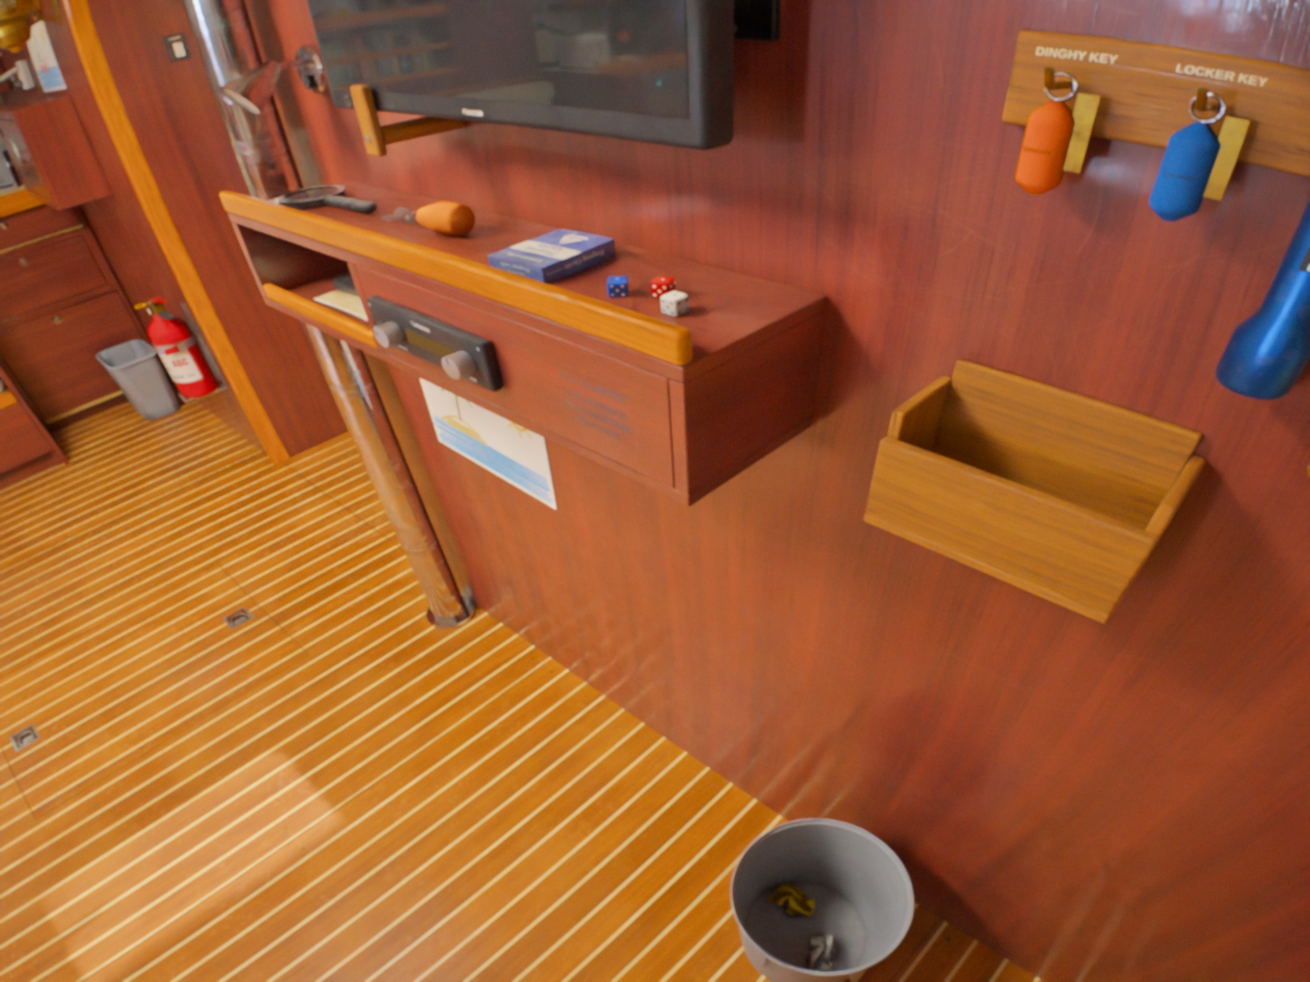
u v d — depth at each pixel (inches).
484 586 64.78
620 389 22.27
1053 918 36.67
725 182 23.41
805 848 44.19
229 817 52.55
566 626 57.25
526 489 46.94
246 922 46.06
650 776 55.08
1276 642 20.01
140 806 53.08
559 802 53.54
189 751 57.27
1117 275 17.45
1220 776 24.07
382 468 54.09
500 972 43.74
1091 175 16.46
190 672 64.04
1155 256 16.60
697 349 20.68
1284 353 14.43
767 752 47.01
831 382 25.53
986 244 19.19
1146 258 16.76
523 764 56.20
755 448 24.94
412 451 56.50
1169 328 17.35
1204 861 26.87
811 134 20.49
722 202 23.97
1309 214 12.97
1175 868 28.23
